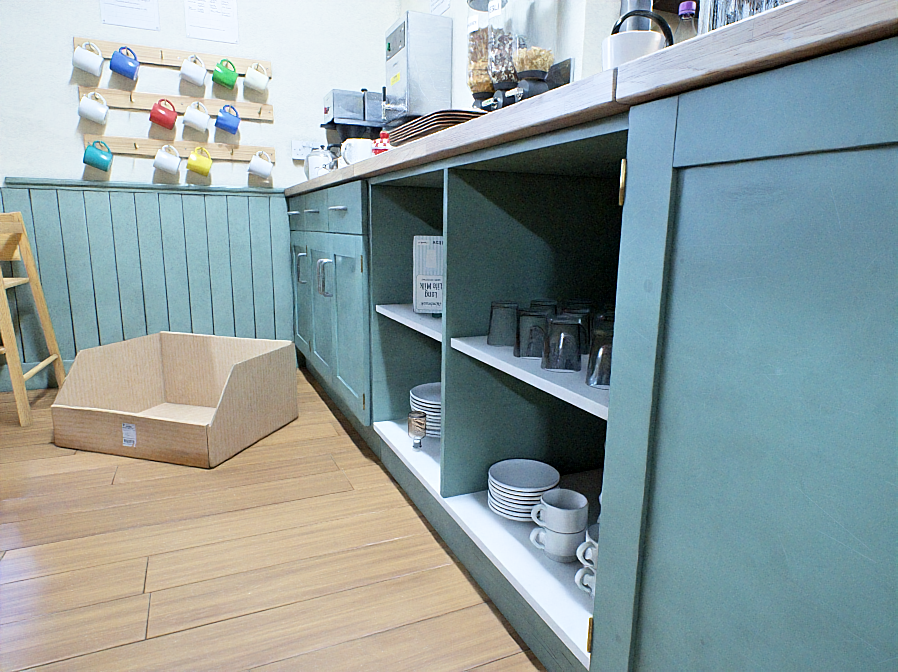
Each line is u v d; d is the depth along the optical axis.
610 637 0.714
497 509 1.167
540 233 1.232
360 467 1.753
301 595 1.143
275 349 2.007
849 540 0.445
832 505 0.456
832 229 0.441
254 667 0.957
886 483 0.418
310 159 2.254
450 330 1.187
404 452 1.513
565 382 0.860
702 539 0.579
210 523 1.412
